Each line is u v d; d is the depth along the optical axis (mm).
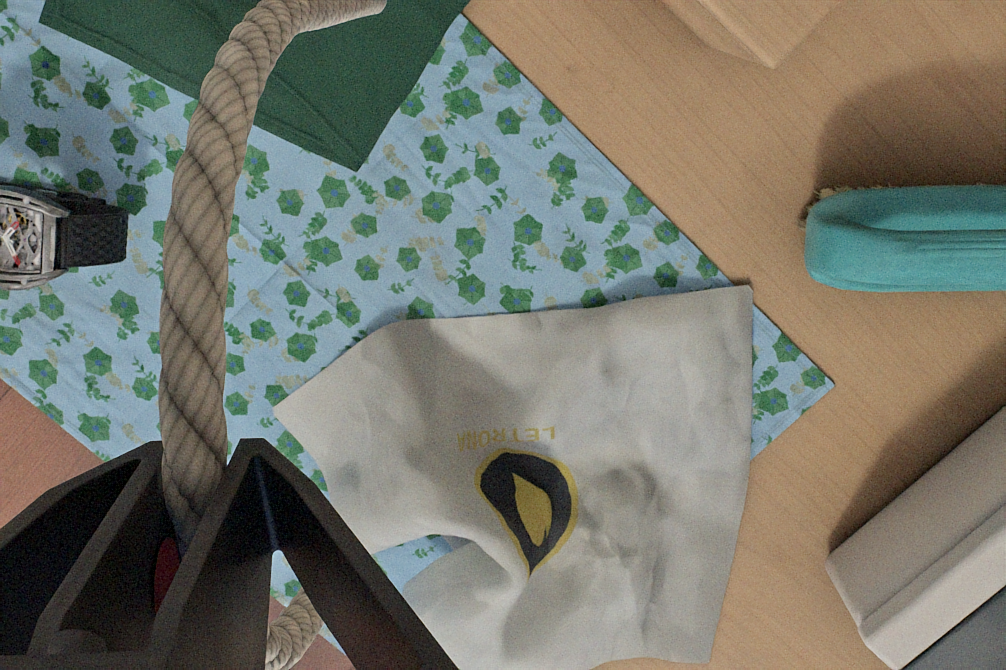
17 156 536
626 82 527
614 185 541
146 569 123
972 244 472
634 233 548
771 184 542
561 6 517
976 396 575
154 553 126
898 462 586
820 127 534
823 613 614
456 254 551
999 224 506
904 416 579
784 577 607
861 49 523
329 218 545
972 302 560
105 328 562
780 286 557
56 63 523
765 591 609
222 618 115
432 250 550
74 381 570
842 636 618
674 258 552
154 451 133
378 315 560
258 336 563
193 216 127
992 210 505
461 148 535
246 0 505
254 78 147
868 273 483
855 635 618
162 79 519
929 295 559
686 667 624
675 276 554
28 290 556
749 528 598
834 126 534
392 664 117
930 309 561
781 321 563
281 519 135
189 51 510
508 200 543
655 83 527
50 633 98
